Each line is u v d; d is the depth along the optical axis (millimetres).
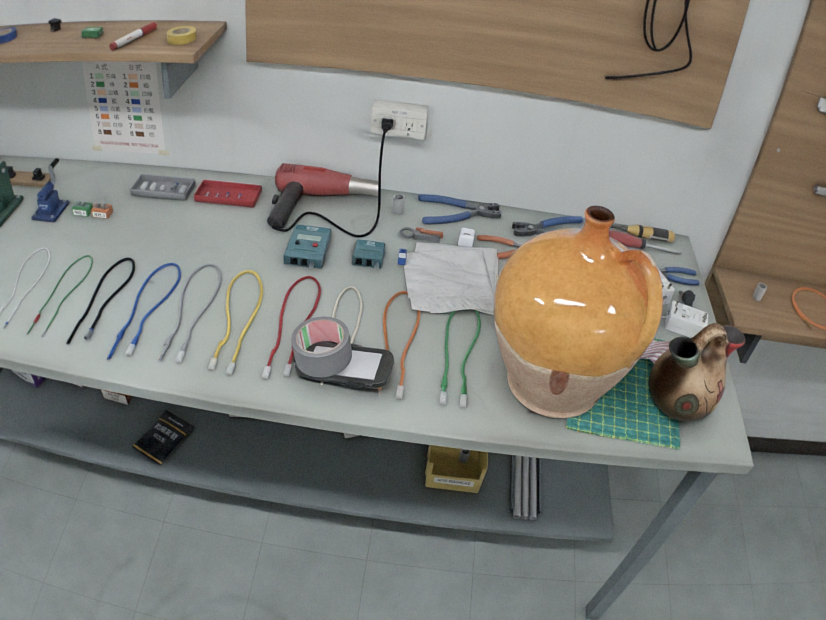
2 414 1796
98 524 1794
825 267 1595
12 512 1768
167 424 1832
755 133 1399
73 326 1223
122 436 1804
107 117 1567
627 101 1382
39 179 1553
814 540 1899
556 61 1344
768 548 1883
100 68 1472
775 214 1514
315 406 1145
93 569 1685
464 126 1502
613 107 1397
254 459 1802
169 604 1648
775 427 2086
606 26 1273
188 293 1318
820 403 1984
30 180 1555
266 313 1296
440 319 1323
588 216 969
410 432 1123
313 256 1392
